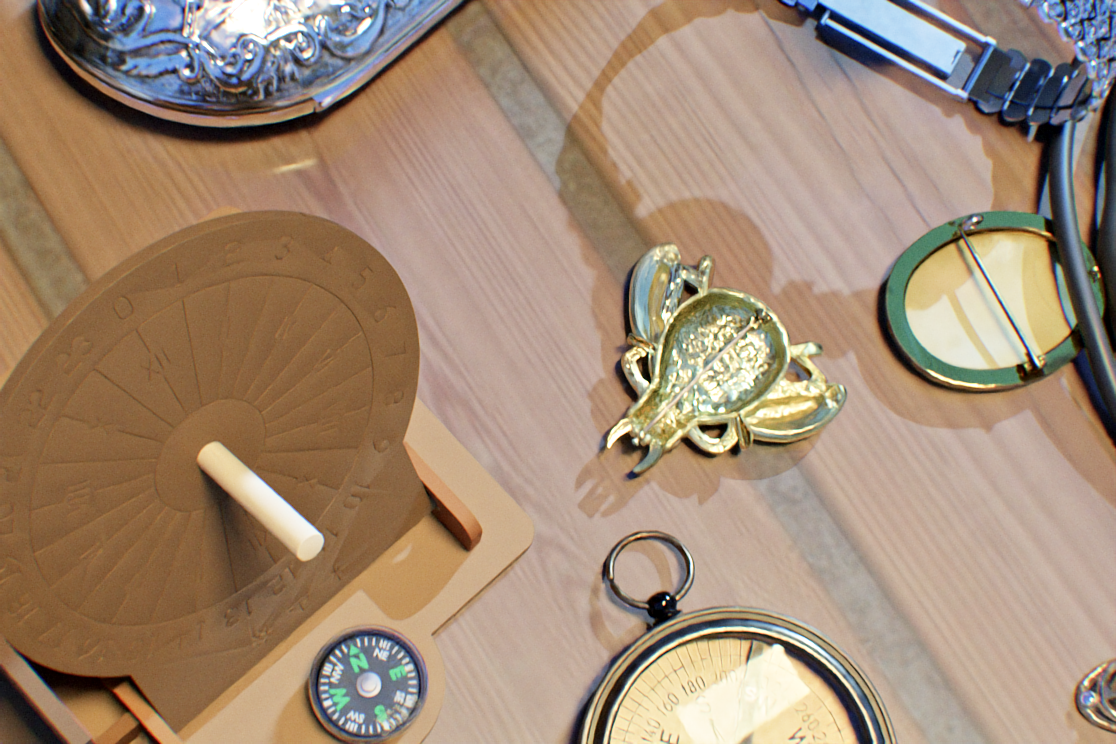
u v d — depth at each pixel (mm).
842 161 423
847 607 392
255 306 324
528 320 404
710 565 392
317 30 394
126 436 319
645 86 424
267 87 394
